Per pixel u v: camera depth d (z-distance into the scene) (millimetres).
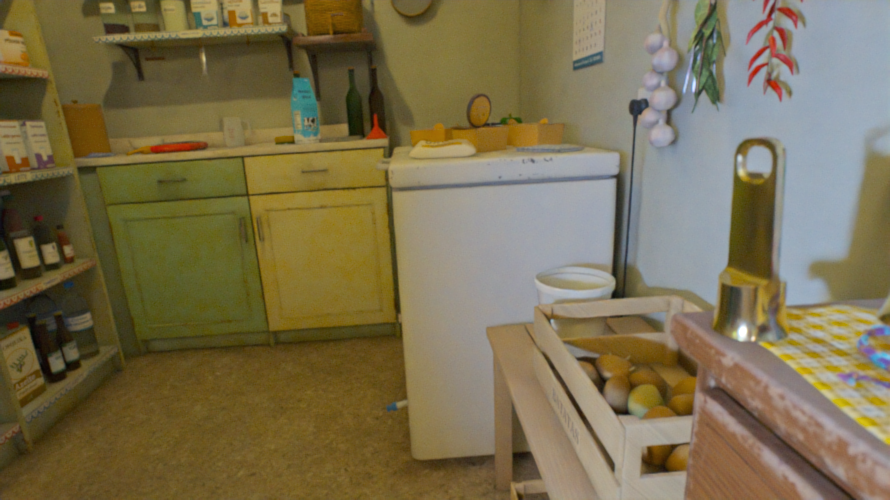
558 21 1758
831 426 237
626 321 1221
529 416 864
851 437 228
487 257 1254
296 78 2060
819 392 262
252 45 2289
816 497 255
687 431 579
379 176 2069
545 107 1994
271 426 1671
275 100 2362
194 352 2269
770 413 274
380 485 1371
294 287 2187
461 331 1307
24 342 1660
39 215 1932
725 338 328
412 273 1257
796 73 720
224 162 2023
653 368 984
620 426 578
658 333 977
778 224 300
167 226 2086
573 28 1614
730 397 365
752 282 317
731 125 869
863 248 633
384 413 1710
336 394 1848
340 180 2066
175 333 2222
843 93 647
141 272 2136
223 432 1652
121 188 2033
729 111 872
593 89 1483
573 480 707
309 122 2095
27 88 1802
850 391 259
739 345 317
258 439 1604
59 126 1844
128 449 1590
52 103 1820
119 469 1497
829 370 280
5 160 1620
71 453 1588
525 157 1194
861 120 624
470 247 1245
